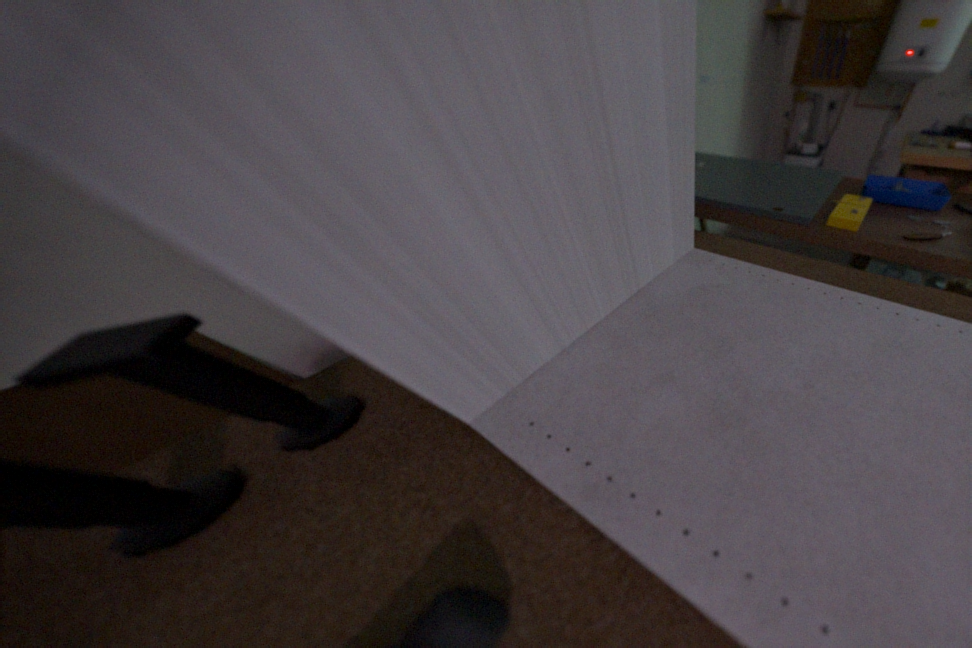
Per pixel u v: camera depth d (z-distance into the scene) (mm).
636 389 328
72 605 206
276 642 194
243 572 221
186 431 533
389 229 184
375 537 238
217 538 236
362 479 271
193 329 218
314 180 152
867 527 231
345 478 271
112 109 106
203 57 116
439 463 282
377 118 162
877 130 2263
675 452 274
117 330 202
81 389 445
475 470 278
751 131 2237
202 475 272
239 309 545
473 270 238
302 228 155
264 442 297
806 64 2200
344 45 143
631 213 381
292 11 128
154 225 121
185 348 216
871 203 795
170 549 231
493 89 202
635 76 300
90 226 409
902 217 720
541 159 250
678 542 222
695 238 666
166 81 112
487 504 256
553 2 212
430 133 183
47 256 394
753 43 1746
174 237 126
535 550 232
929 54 1641
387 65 157
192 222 128
